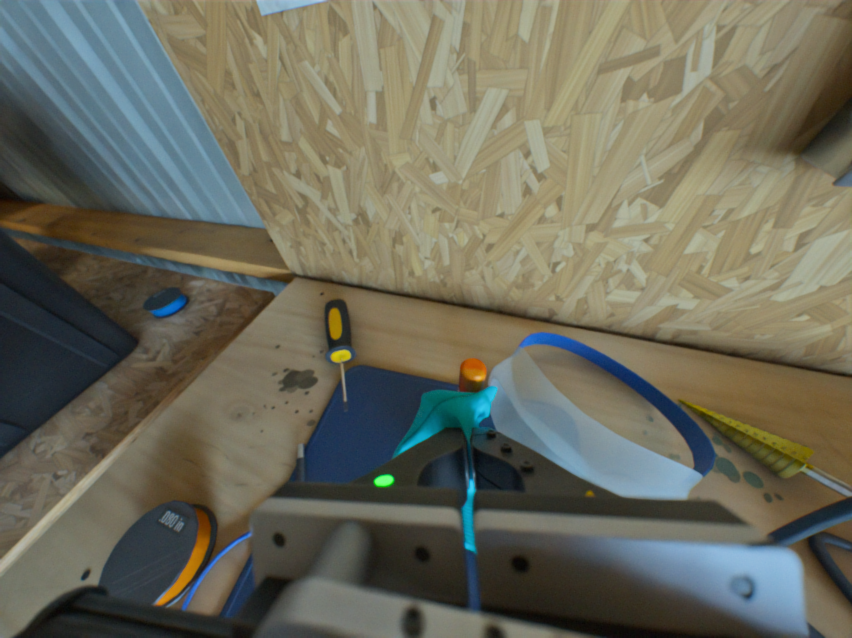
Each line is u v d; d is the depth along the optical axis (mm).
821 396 251
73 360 406
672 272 255
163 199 715
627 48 167
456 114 224
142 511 249
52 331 376
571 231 260
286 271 515
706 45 156
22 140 747
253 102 278
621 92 181
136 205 793
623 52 169
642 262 258
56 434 383
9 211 983
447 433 110
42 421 391
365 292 427
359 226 352
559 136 210
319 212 358
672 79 170
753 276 234
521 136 219
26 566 230
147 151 600
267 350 367
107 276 675
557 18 168
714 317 273
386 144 262
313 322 394
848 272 209
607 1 157
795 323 250
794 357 274
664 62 166
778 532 145
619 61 172
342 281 455
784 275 225
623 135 197
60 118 622
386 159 273
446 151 247
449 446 97
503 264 316
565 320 345
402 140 254
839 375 271
